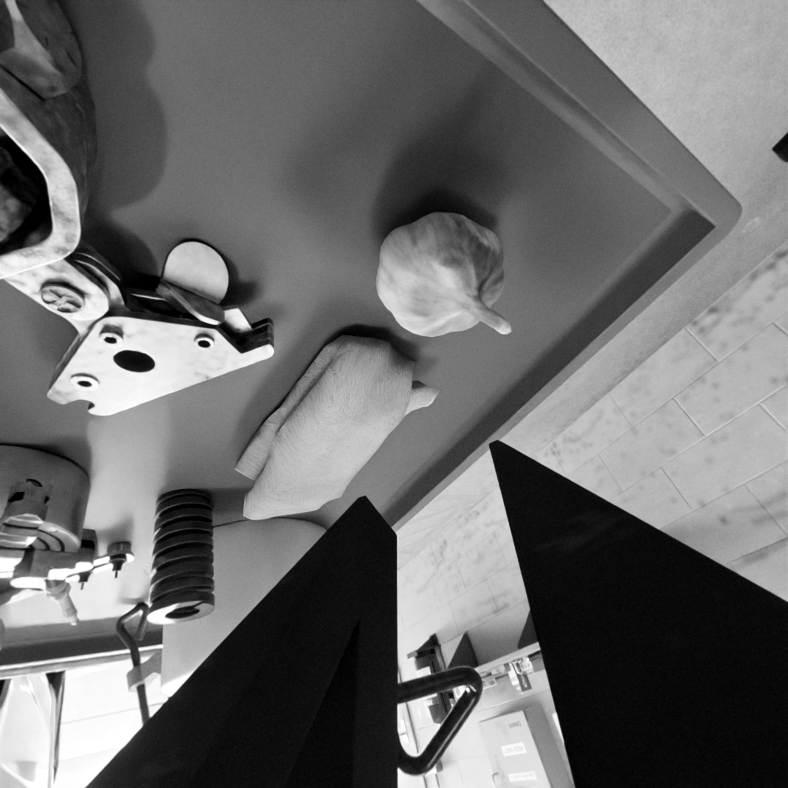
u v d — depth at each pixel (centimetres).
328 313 21.6
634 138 16.0
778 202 132.2
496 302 23.9
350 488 36.8
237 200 16.3
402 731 308.1
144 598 44.5
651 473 178.4
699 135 107.3
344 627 5.5
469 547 268.3
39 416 22.0
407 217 18.6
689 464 166.3
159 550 27.9
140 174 14.8
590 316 25.9
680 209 21.9
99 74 12.5
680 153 17.0
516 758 205.6
